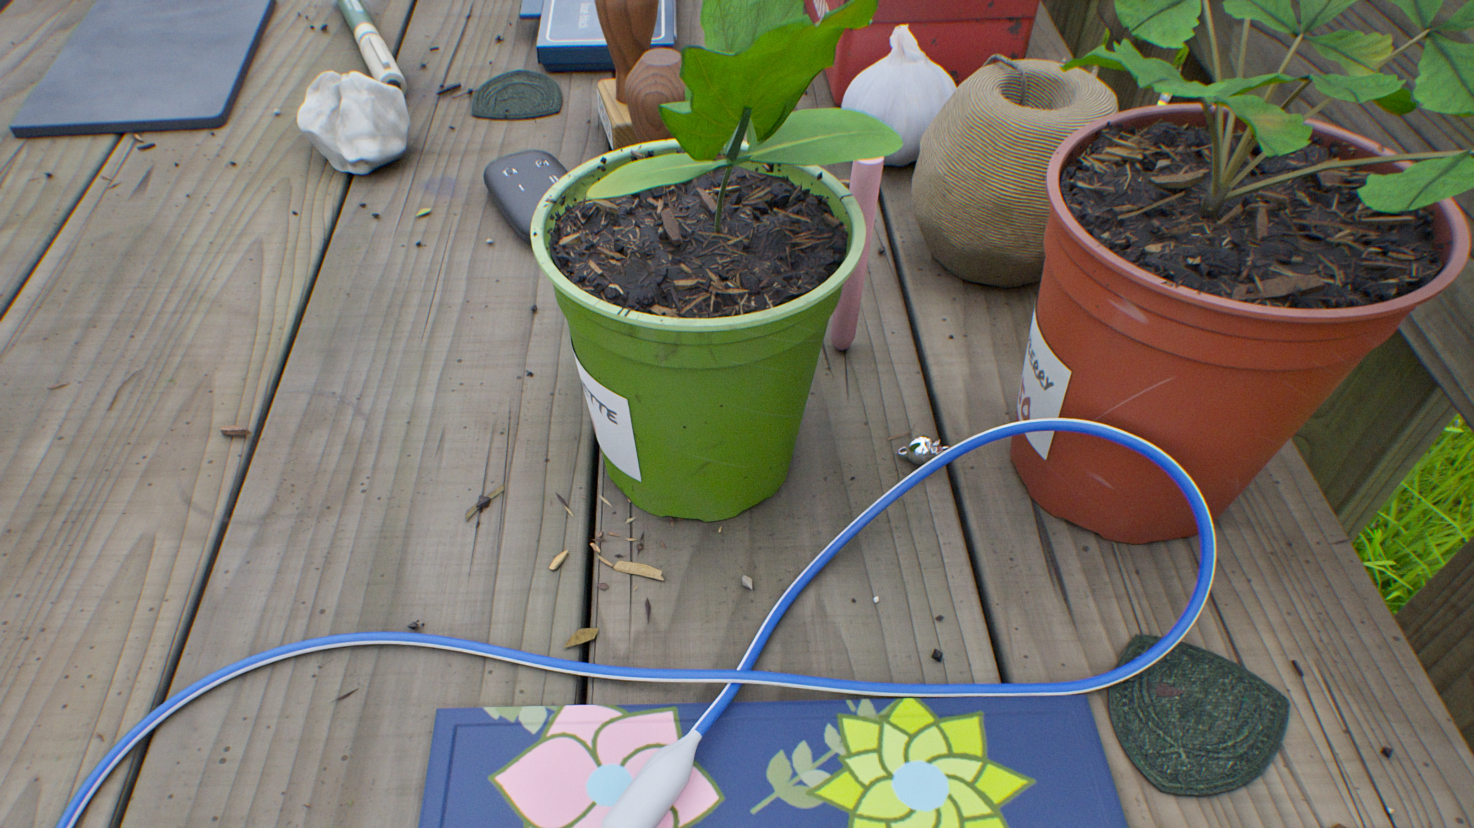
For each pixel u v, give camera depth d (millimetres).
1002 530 305
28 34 533
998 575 294
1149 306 231
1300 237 241
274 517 312
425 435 334
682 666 275
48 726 265
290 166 444
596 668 270
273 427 338
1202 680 269
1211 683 268
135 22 526
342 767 257
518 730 261
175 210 423
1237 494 289
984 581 295
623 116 429
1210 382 240
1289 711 264
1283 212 250
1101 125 267
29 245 408
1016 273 367
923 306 375
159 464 327
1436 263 231
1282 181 232
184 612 290
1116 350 248
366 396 347
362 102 420
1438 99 205
